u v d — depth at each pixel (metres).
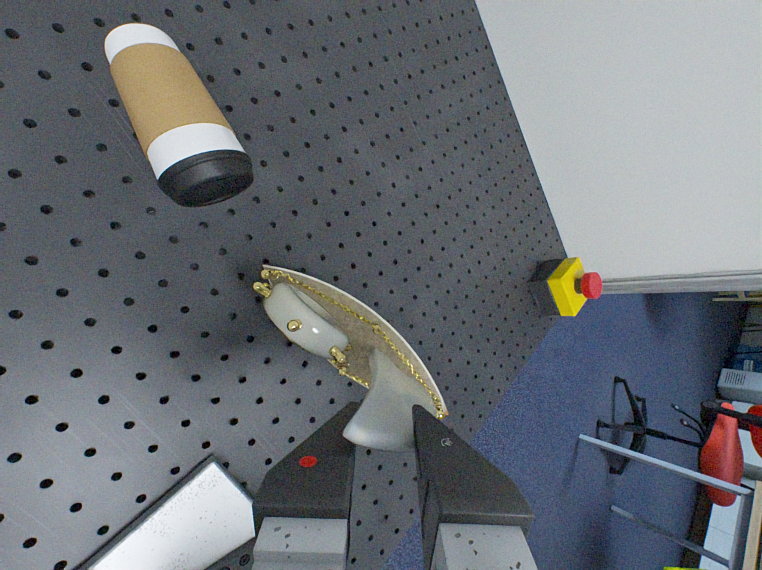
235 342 0.267
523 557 0.079
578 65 0.410
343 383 0.321
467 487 0.093
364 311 0.236
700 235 0.422
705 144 0.371
